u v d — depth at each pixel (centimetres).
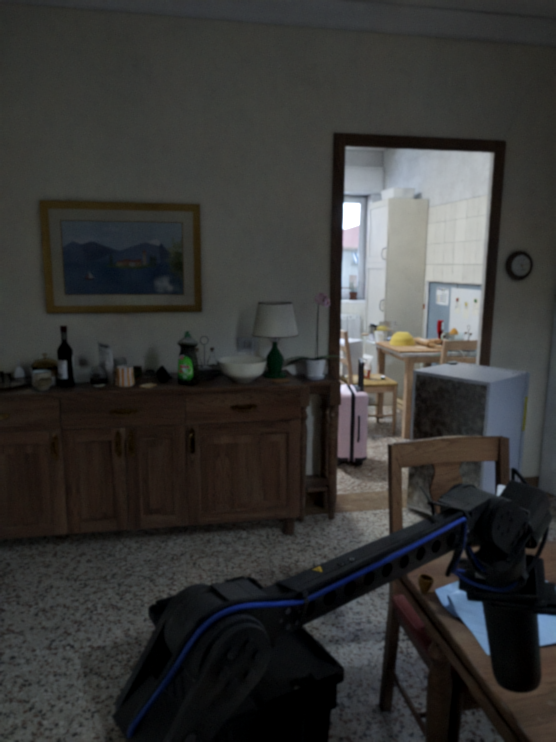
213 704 46.6
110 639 229.1
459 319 524.1
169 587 266.3
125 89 299.3
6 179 297.1
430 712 139.2
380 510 351.1
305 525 330.3
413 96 326.2
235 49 305.2
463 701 144.3
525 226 352.5
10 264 304.7
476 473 315.4
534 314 364.4
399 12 311.2
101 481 289.6
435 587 127.5
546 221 354.4
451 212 534.2
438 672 136.8
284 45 309.2
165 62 300.4
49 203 300.2
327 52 313.7
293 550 301.4
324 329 341.7
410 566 63.8
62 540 310.8
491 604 83.6
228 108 309.9
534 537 77.2
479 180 485.8
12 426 276.9
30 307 310.4
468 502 70.9
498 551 76.3
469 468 318.2
